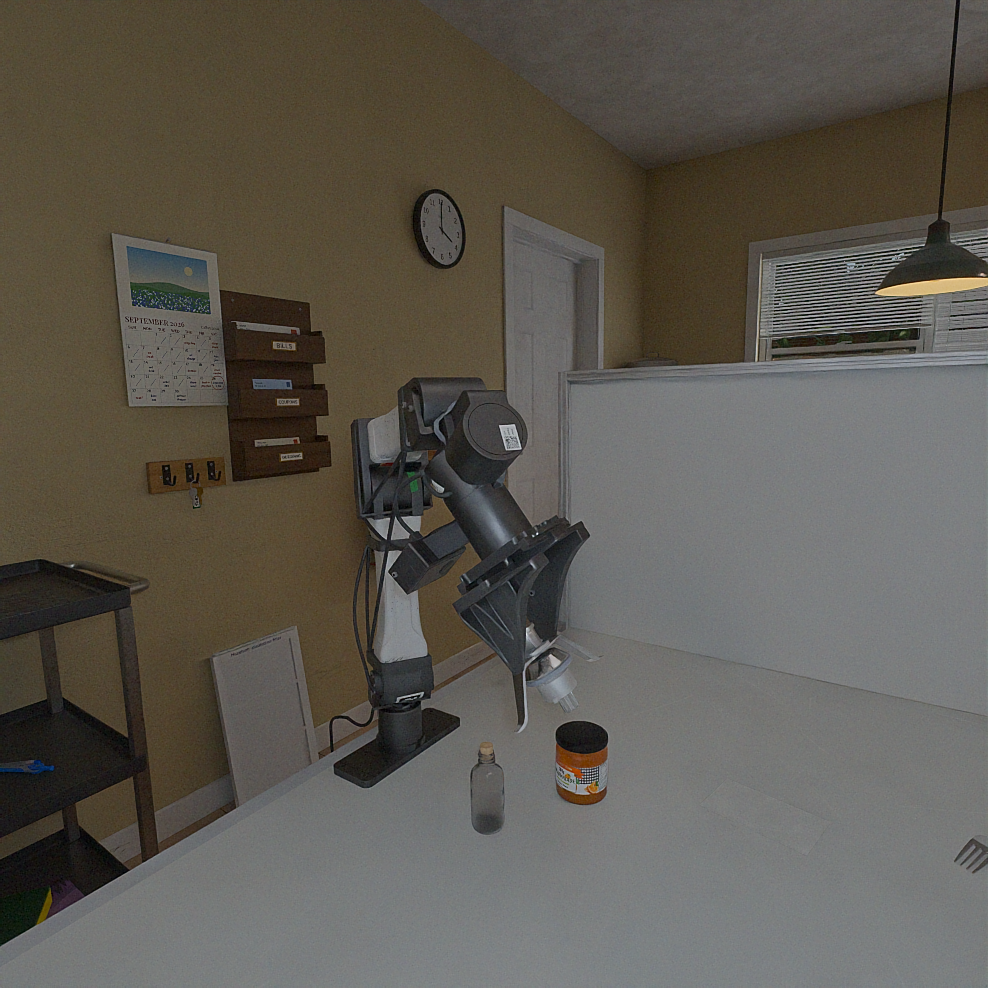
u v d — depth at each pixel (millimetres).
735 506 1136
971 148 3185
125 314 1604
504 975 540
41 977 546
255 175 1883
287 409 1943
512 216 2943
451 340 2674
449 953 562
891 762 844
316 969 549
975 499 933
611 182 3769
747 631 1153
